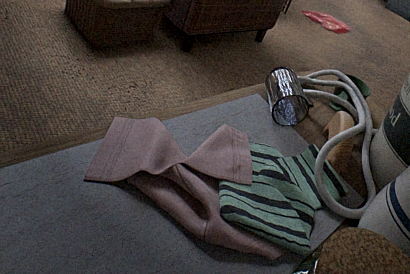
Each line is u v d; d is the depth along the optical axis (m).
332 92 0.756
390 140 0.542
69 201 0.348
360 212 0.465
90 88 1.562
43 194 0.345
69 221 0.332
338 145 0.513
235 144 0.496
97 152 0.406
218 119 0.539
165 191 0.386
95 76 1.643
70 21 1.962
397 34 4.339
